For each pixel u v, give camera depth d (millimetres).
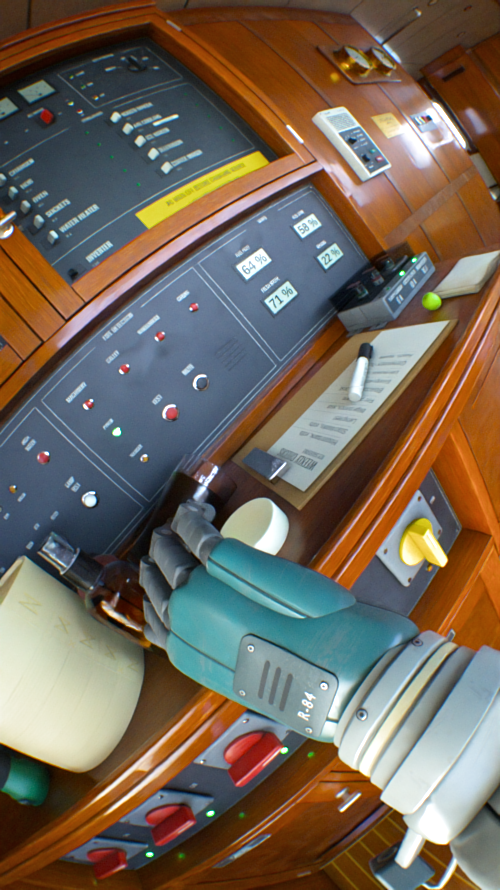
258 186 498
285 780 309
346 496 297
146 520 512
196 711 193
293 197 583
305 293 612
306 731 95
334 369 524
